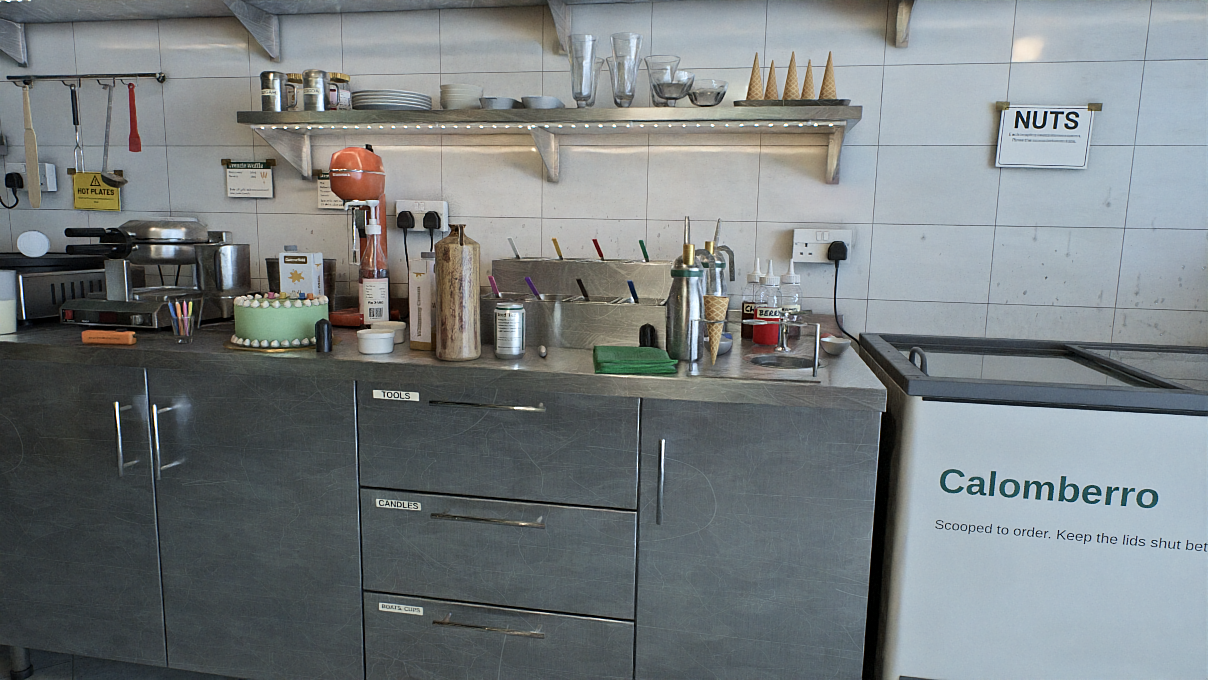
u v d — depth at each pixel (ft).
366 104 6.429
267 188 7.545
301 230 7.595
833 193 6.620
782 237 6.751
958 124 6.360
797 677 4.942
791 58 5.924
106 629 5.921
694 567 4.965
